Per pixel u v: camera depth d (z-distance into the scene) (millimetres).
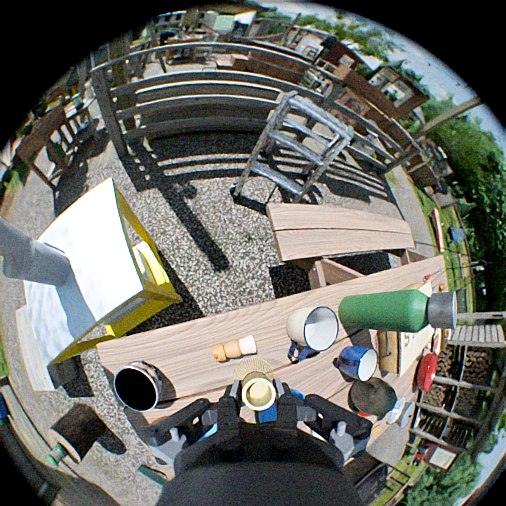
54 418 439
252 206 1157
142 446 772
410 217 2166
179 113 719
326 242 799
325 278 821
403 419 406
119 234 299
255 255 1144
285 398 113
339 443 63
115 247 296
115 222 294
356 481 913
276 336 354
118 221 297
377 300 297
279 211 725
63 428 314
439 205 4243
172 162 968
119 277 299
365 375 361
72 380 634
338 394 405
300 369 369
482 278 10606
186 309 987
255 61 942
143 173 892
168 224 965
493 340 678
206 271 1037
